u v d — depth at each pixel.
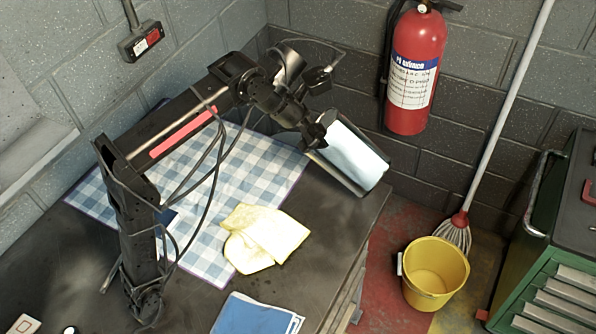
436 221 2.051
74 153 1.156
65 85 1.059
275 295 0.954
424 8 1.236
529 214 1.247
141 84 1.285
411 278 1.881
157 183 1.163
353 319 1.772
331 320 1.106
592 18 1.166
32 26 0.934
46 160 0.919
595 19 1.165
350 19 1.562
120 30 1.146
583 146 1.318
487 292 1.826
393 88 1.454
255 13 1.674
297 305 0.938
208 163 1.195
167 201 0.707
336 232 1.042
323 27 1.648
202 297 0.961
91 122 1.169
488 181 1.785
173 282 0.987
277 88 0.761
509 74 1.405
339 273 0.977
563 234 1.140
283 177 1.151
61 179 1.147
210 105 0.681
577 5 1.161
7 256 1.052
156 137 0.647
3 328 0.940
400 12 1.443
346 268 0.984
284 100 0.789
